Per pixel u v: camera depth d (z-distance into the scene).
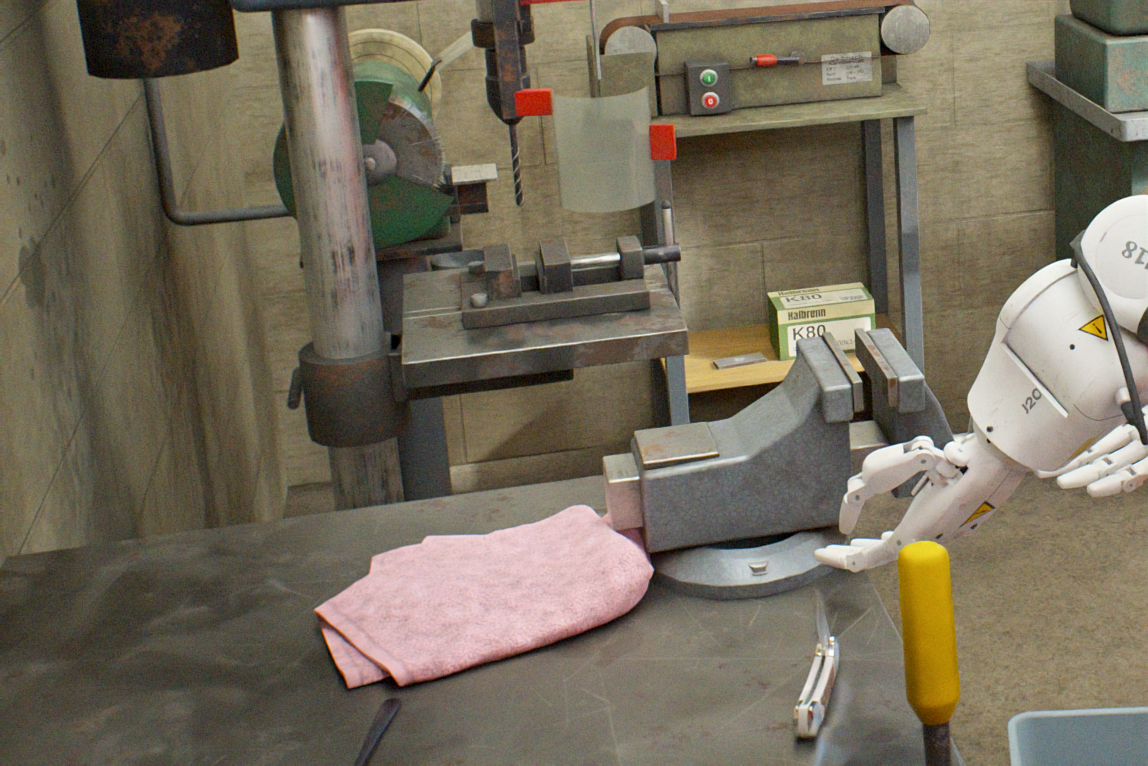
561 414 4.017
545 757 1.285
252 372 3.515
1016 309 1.188
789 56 3.655
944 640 0.925
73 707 1.367
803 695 1.312
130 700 1.374
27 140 1.898
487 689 1.374
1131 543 3.537
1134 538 3.557
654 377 3.960
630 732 1.312
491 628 1.418
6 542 1.658
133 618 1.496
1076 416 1.170
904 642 0.931
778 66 3.663
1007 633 3.221
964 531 1.282
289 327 3.814
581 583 1.461
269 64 3.675
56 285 1.960
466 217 3.855
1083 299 1.185
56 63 2.074
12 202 1.809
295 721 1.339
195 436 2.767
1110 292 1.155
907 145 3.664
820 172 4.038
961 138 4.106
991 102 4.104
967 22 4.042
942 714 0.930
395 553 1.558
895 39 3.704
